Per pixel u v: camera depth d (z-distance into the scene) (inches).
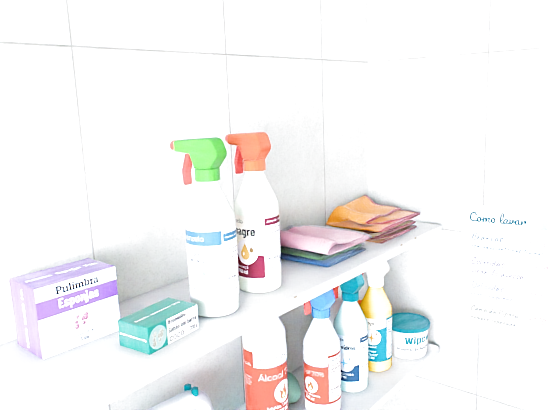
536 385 47.94
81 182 30.60
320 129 48.02
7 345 27.75
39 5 27.88
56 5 28.56
